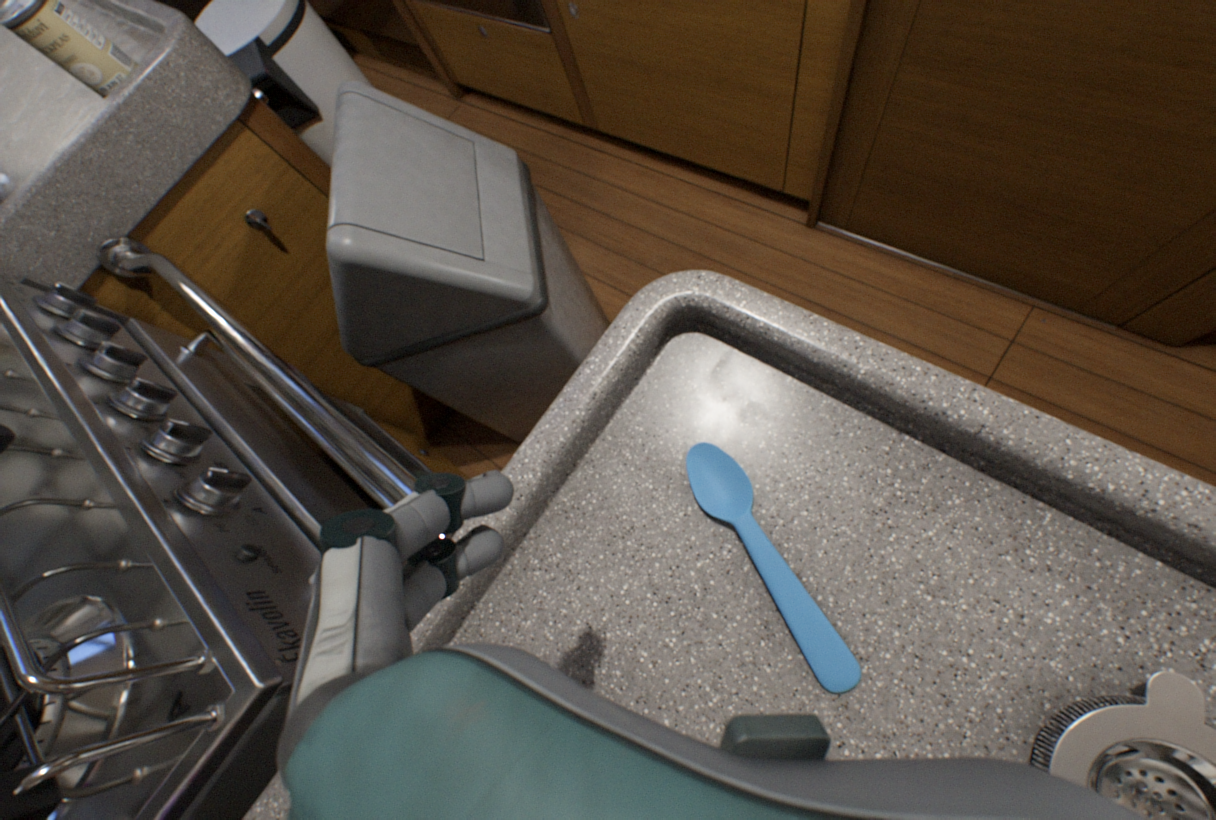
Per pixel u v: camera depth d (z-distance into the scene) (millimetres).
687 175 1522
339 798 53
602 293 1459
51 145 675
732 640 251
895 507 251
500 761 51
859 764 56
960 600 231
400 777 52
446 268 627
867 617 239
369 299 641
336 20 2033
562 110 1611
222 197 746
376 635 79
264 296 870
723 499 272
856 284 1256
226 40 1140
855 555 249
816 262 1307
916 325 1181
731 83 1114
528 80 1580
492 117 1868
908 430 261
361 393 1158
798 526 260
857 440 267
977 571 233
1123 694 201
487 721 54
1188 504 197
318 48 1242
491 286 669
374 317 681
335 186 588
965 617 228
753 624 251
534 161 1726
